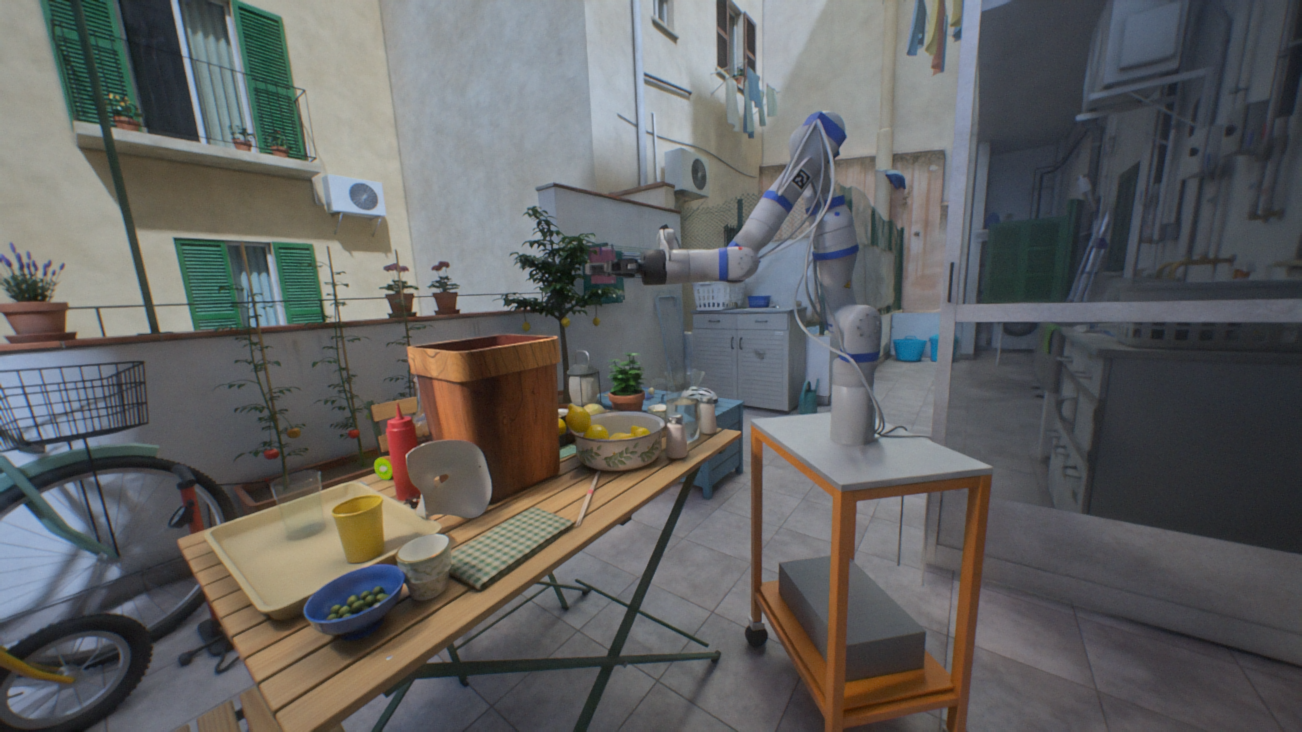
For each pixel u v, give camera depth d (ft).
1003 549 5.145
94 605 5.473
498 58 18.639
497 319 9.834
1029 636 4.468
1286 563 3.922
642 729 3.691
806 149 2.905
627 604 4.768
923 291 23.777
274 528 2.639
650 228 14.104
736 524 6.841
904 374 17.360
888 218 23.592
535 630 4.843
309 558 2.307
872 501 7.373
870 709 3.097
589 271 2.840
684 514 7.219
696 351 14.074
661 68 19.217
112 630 4.111
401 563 1.898
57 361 5.142
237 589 2.105
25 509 5.040
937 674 3.287
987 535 5.214
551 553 2.277
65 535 4.608
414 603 1.944
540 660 2.423
